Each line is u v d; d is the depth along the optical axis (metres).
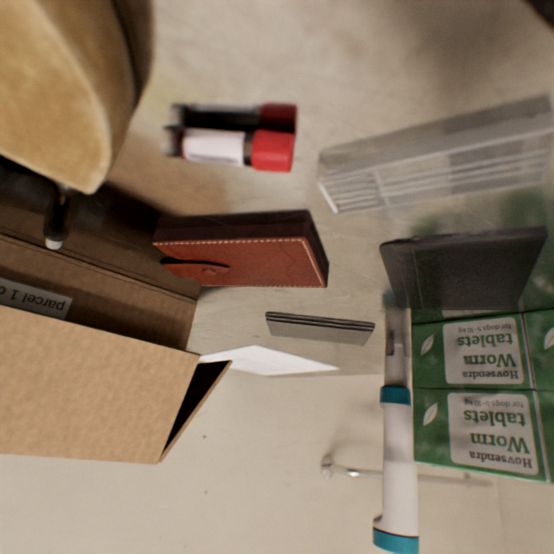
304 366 0.551
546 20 0.085
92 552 0.497
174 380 0.265
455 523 1.011
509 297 0.226
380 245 0.195
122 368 0.245
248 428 0.691
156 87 0.120
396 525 0.296
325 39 0.098
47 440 0.226
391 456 0.319
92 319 0.267
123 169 0.163
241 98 0.120
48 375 0.222
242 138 0.125
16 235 0.246
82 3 0.083
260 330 0.393
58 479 0.494
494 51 0.096
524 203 0.149
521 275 0.199
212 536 0.600
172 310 0.307
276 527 0.675
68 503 0.494
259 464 0.686
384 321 0.310
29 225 0.229
